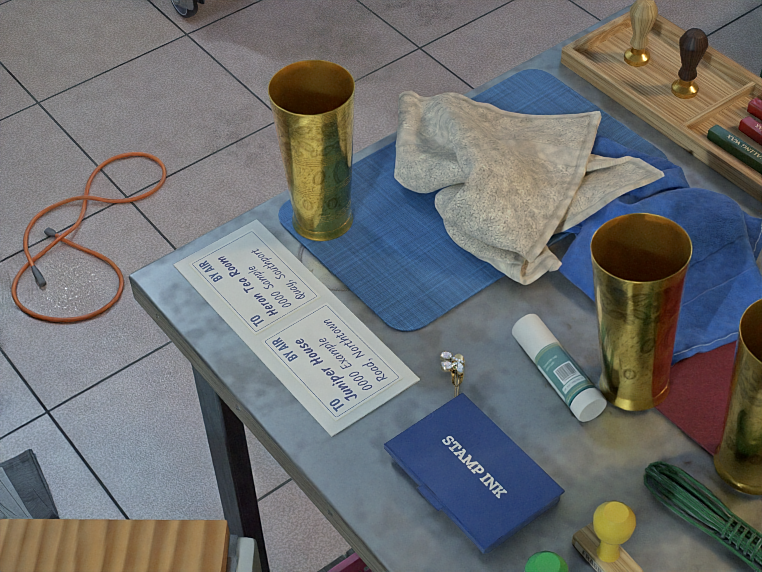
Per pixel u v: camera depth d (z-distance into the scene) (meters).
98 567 0.930
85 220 2.284
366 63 2.559
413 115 1.169
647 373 0.929
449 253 1.076
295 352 1.009
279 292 1.052
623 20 1.258
